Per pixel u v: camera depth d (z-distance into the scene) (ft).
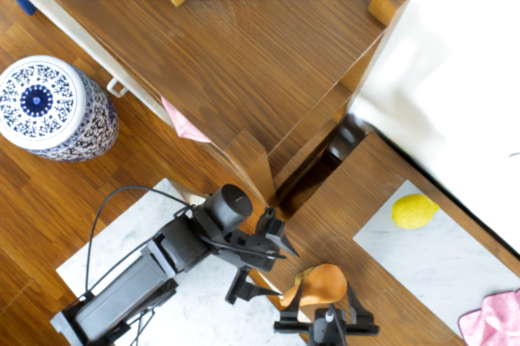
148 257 2.878
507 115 2.670
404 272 4.405
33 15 7.656
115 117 6.969
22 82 6.017
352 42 2.422
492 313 4.245
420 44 2.751
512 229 4.058
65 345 7.224
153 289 2.924
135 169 7.401
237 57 2.436
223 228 2.980
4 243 7.379
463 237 4.412
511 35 2.116
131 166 7.407
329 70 2.414
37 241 7.364
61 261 7.327
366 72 3.194
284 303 3.514
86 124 6.122
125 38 2.464
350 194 4.483
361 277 4.419
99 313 3.009
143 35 2.462
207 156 7.379
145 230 4.569
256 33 2.443
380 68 3.423
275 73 2.423
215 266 4.519
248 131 2.404
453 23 2.359
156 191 3.077
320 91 2.407
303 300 3.450
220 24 2.453
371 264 4.425
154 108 6.141
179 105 2.426
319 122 3.587
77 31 3.791
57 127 5.956
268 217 3.313
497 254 4.394
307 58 2.423
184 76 2.438
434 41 2.616
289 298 3.484
